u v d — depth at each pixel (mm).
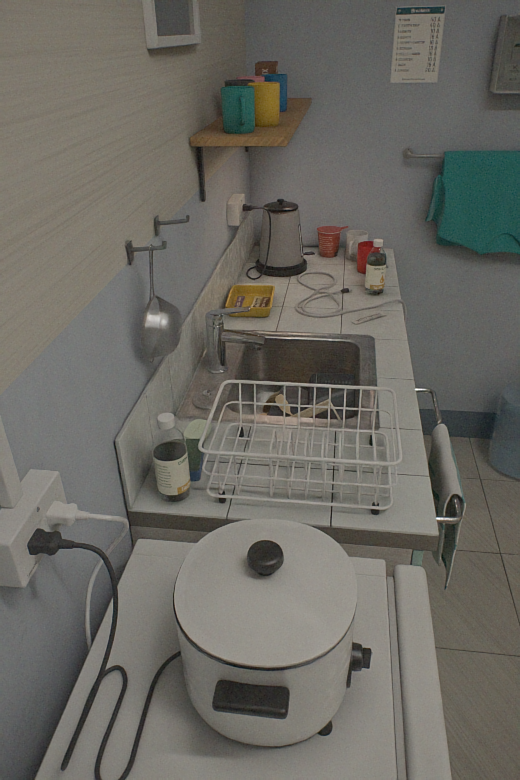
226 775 688
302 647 629
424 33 1905
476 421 2616
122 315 1001
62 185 768
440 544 1154
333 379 1501
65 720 746
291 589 670
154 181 1130
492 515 2241
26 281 693
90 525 913
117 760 704
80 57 800
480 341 2422
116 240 958
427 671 797
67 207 785
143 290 1100
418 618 868
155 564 962
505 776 1465
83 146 822
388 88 2001
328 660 644
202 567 718
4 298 649
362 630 849
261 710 611
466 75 1952
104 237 910
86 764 701
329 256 2186
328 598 674
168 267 1248
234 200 1833
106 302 930
